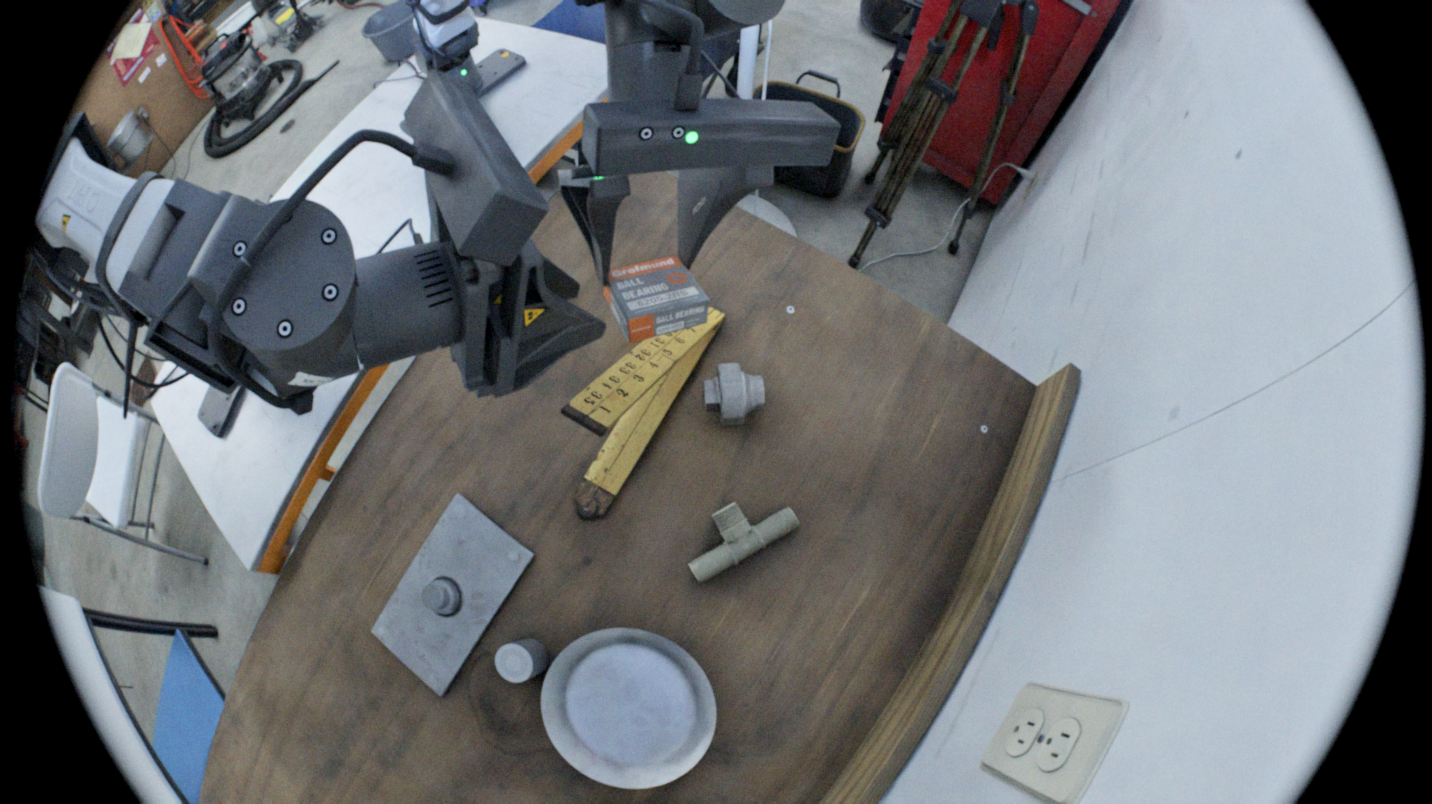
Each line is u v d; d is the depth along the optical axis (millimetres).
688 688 430
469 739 410
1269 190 220
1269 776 70
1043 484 437
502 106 627
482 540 470
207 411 464
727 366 495
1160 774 135
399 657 426
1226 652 143
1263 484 170
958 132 1460
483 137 191
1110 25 918
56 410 530
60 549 1062
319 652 424
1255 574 150
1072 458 421
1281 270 198
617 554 479
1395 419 74
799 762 417
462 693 426
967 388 541
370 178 588
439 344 253
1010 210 1422
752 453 514
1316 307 156
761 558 482
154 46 1254
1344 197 125
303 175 597
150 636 1077
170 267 149
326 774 374
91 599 1040
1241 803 75
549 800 395
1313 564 111
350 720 402
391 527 476
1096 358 464
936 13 1127
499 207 173
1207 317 283
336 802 362
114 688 464
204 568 1219
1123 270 476
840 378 541
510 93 636
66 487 575
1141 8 662
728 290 570
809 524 493
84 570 1080
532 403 524
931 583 475
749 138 236
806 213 1696
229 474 451
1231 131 288
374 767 387
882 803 346
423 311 233
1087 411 435
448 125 191
